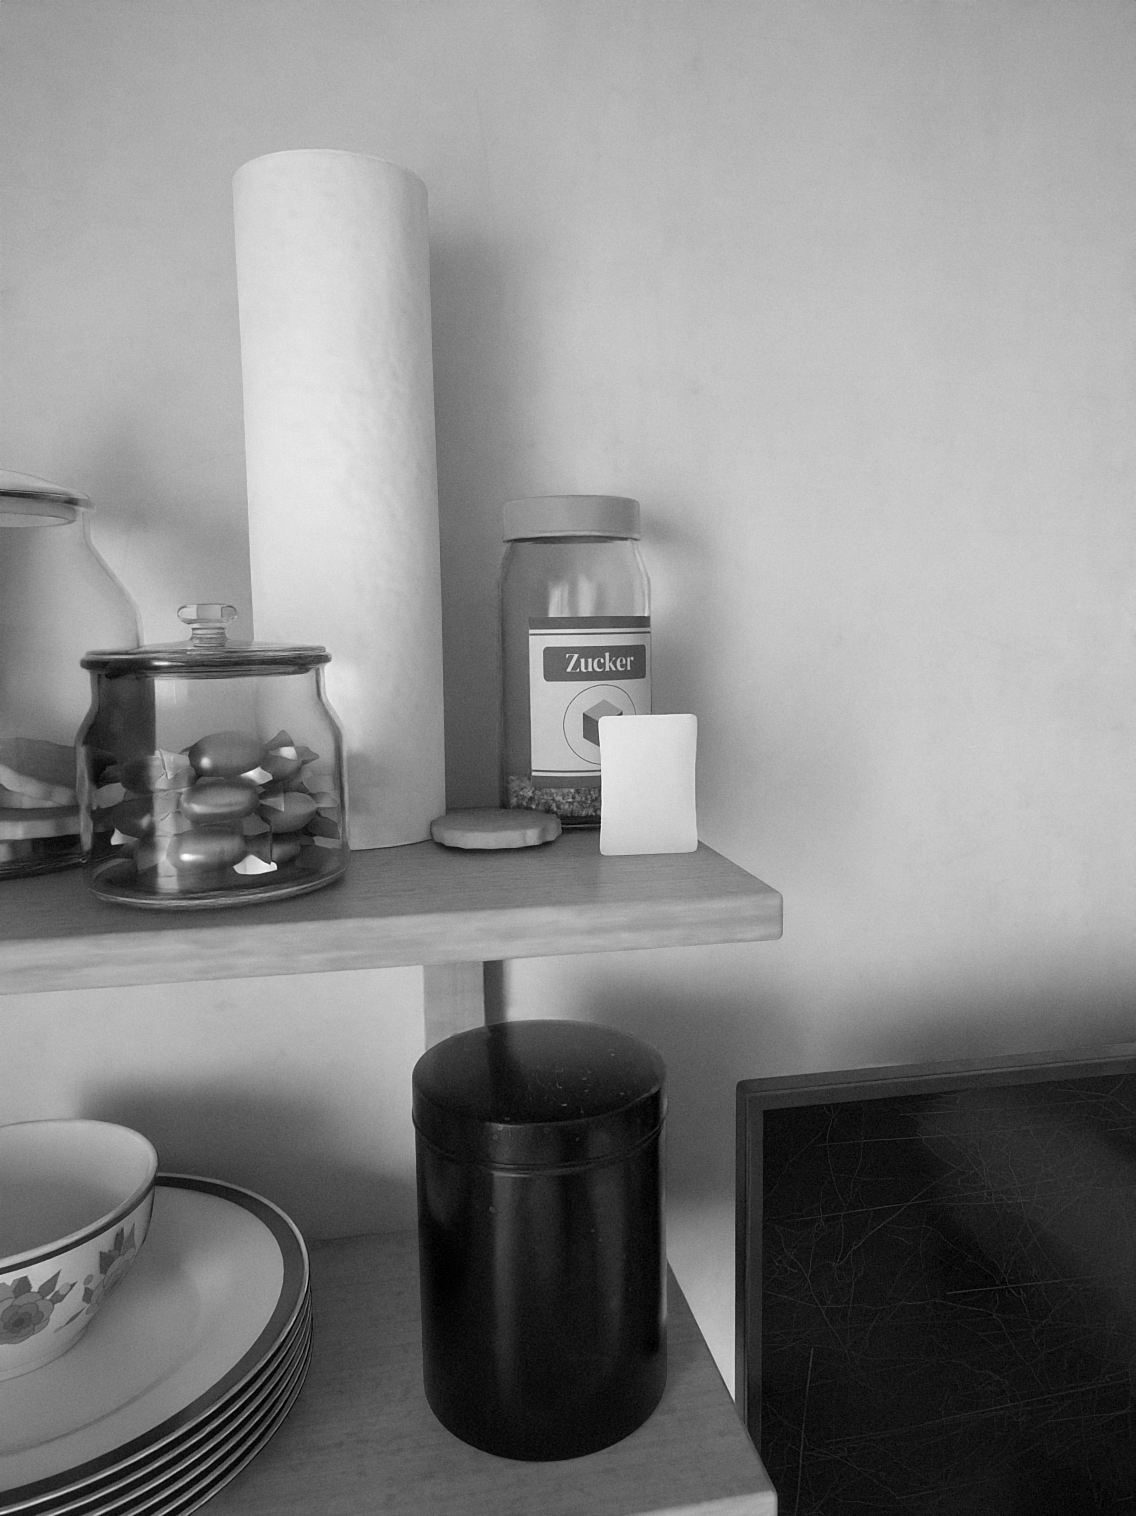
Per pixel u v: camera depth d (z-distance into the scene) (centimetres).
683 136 55.3
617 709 49.2
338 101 52.1
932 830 62.5
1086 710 63.4
